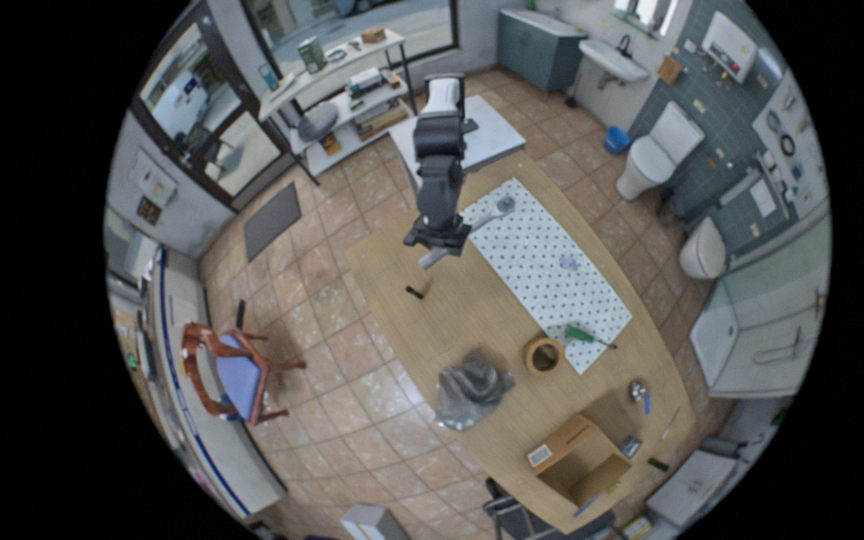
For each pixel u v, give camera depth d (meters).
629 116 1.681
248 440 0.810
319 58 1.004
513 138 0.883
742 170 0.808
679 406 0.449
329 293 1.471
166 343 0.496
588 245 0.689
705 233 1.102
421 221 0.437
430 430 1.146
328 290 1.478
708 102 0.841
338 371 1.274
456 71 2.182
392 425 1.150
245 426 0.924
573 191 1.729
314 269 1.533
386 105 1.724
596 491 0.300
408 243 0.423
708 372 1.035
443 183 0.309
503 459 0.461
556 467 0.431
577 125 2.009
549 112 2.067
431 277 0.663
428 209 0.329
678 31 0.660
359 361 1.309
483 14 1.621
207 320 1.251
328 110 1.489
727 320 1.201
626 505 0.645
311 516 0.577
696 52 0.655
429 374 0.566
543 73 1.803
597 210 1.670
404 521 0.762
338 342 1.349
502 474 0.438
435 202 0.323
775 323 0.552
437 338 0.603
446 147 0.347
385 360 1.319
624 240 1.578
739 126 0.667
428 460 1.052
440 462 1.048
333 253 1.577
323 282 1.497
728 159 0.911
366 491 0.884
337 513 0.695
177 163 0.748
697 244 1.106
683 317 1.321
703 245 1.071
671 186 1.642
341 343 1.348
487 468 0.449
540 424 0.502
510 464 0.452
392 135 0.904
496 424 0.509
